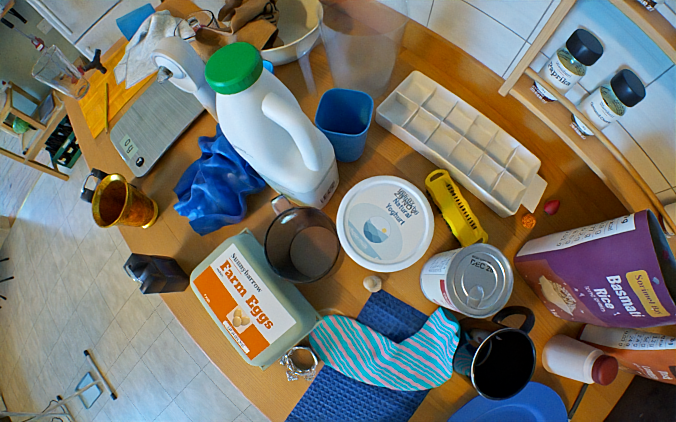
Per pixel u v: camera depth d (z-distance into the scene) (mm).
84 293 1219
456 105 391
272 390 312
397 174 379
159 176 391
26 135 1083
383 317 331
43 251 1290
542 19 232
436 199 338
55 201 1382
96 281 1238
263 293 277
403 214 253
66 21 743
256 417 1067
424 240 245
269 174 259
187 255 359
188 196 358
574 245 221
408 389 305
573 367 245
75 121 438
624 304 177
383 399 304
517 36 277
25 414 614
